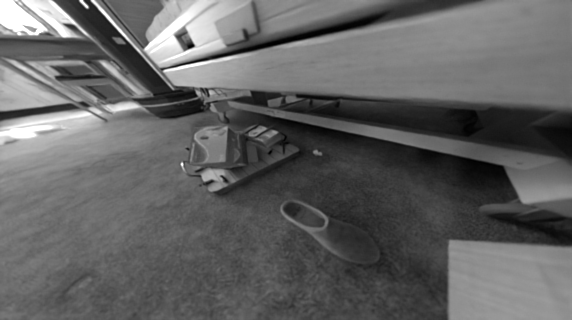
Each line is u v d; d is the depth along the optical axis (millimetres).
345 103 1256
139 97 1010
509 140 319
